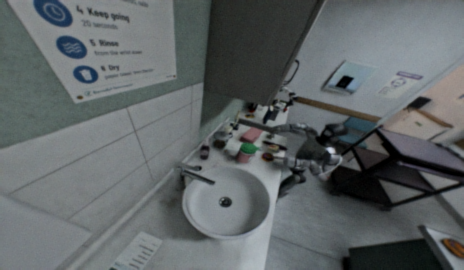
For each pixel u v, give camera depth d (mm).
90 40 260
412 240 964
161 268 536
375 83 2161
